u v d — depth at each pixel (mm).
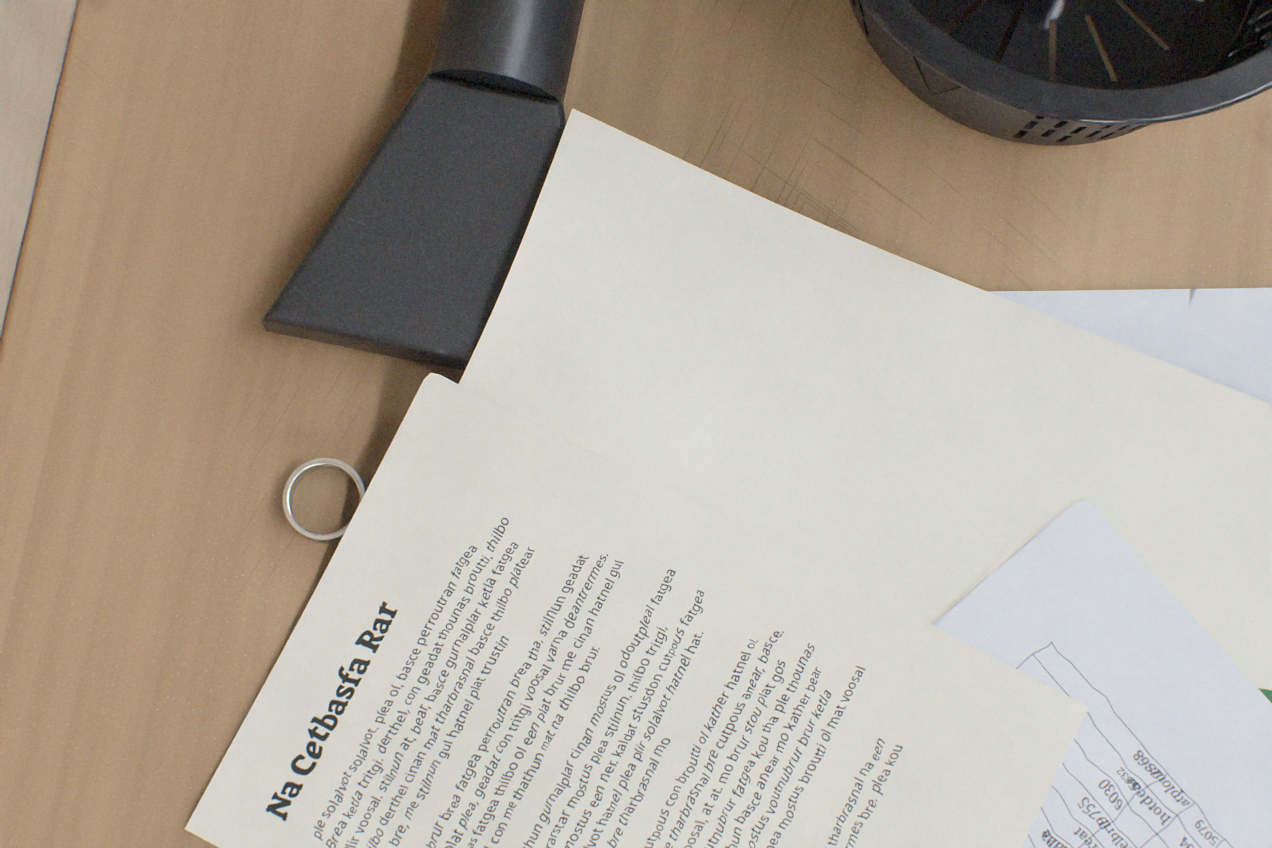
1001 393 682
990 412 680
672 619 667
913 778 659
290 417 680
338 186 693
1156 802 660
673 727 662
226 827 657
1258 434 678
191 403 680
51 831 658
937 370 682
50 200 691
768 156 696
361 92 698
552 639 665
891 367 681
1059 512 675
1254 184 696
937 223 693
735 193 677
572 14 674
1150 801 660
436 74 669
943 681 664
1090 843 657
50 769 661
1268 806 660
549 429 657
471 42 662
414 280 657
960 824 657
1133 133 699
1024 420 680
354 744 661
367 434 679
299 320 653
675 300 664
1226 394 679
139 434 679
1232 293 688
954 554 673
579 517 663
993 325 684
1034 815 658
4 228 672
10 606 669
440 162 663
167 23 702
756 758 660
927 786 659
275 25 702
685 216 670
